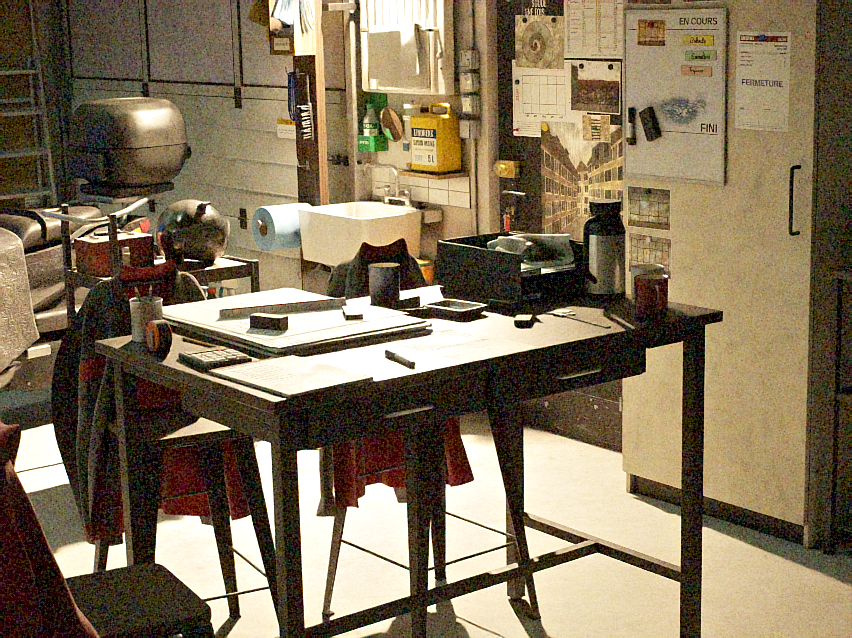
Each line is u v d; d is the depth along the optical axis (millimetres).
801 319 4755
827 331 4793
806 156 4653
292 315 3777
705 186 4986
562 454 5988
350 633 4326
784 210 4747
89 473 4088
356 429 3219
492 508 5368
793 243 4738
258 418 3171
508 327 3690
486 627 4345
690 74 4955
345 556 4934
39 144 9152
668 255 5156
